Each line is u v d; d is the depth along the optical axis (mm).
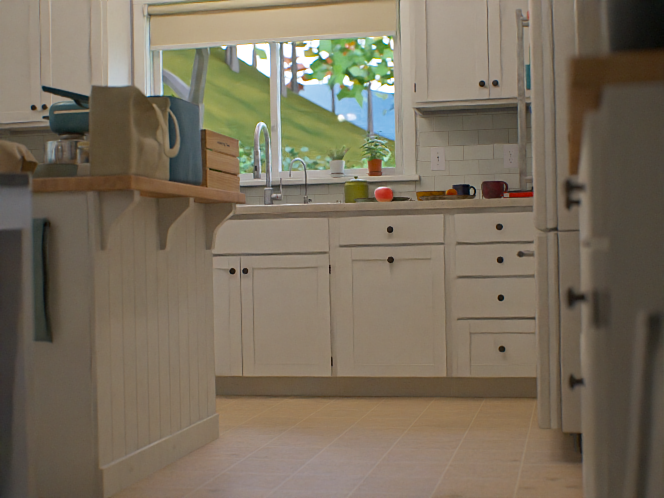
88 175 3470
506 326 4951
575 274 3469
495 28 5247
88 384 3090
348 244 5106
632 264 1266
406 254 5048
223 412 4749
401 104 5731
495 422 4321
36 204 3124
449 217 5027
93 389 3088
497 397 5044
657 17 1286
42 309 3044
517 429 4142
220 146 3869
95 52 5686
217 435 4082
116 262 3235
